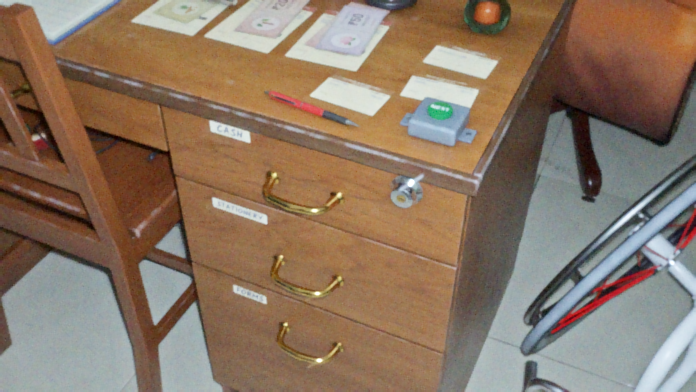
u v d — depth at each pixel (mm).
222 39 1045
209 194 1066
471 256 1030
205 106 928
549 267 1764
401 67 994
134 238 1195
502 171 1072
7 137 1356
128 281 1205
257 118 903
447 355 1097
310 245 1038
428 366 1091
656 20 1487
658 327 1629
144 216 1198
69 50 1021
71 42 1038
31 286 1705
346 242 1001
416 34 1063
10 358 1553
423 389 1132
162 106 993
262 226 1058
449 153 852
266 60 1005
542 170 2043
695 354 1269
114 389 1497
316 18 1097
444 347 1049
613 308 1669
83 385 1504
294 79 969
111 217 1114
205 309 1264
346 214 967
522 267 1764
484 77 974
